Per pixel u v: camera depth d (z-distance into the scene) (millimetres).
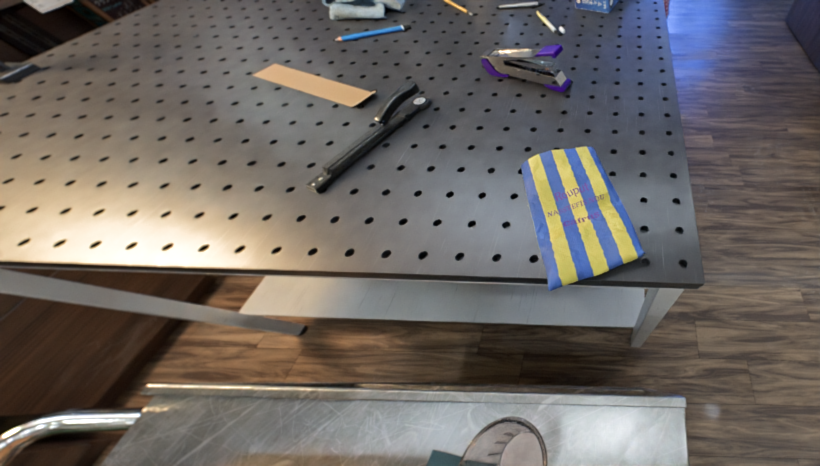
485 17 753
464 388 636
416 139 493
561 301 1001
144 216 402
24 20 986
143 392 364
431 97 559
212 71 602
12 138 486
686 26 2648
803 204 1525
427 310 980
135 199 418
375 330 1156
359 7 741
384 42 676
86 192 424
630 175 452
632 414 368
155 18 733
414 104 534
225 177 442
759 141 1794
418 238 386
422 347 1123
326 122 516
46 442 901
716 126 1870
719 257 1349
